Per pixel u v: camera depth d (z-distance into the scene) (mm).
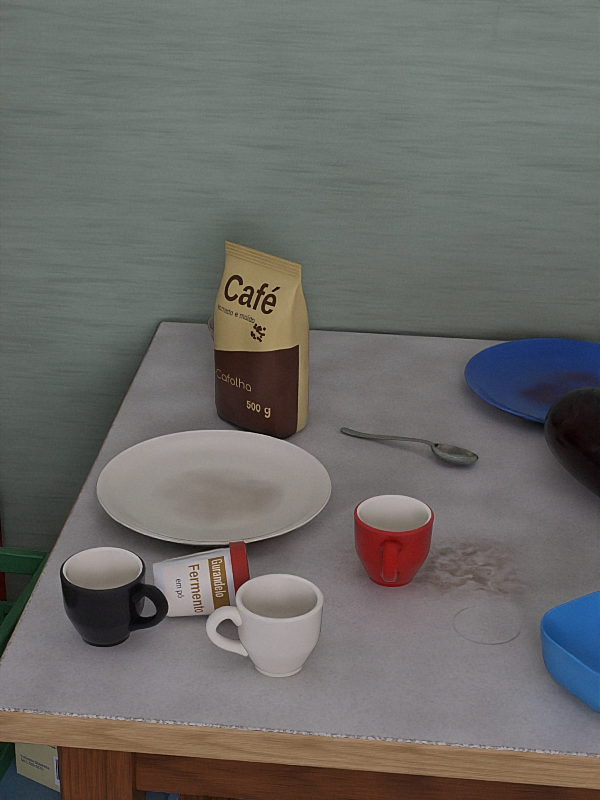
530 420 1429
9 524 1824
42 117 1601
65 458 1777
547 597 1180
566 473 1363
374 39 1531
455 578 1202
